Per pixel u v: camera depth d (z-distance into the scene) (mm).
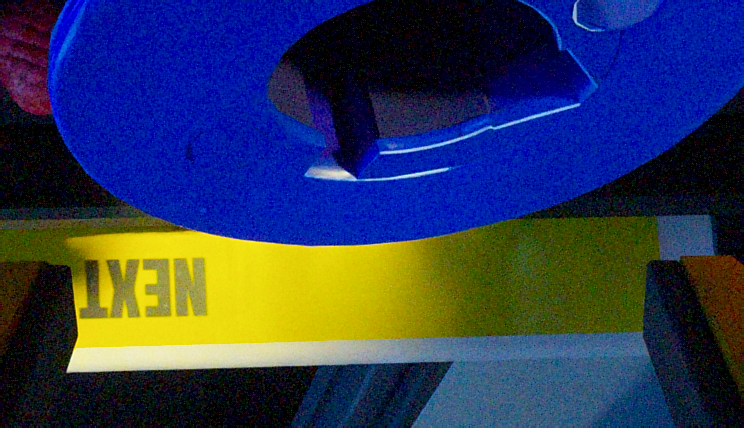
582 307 356
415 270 354
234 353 349
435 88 225
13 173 339
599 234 359
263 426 898
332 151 229
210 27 192
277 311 350
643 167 350
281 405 874
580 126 217
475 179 227
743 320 88
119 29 191
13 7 302
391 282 354
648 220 361
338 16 240
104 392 844
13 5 302
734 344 85
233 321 349
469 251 356
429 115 223
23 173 339
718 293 92
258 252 352
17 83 296
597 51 202
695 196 346
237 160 219
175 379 835
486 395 464
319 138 218
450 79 224
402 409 474
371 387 479
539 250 358
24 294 101
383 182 227
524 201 233
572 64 216
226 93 205
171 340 347
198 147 215
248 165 220
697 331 89
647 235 360
